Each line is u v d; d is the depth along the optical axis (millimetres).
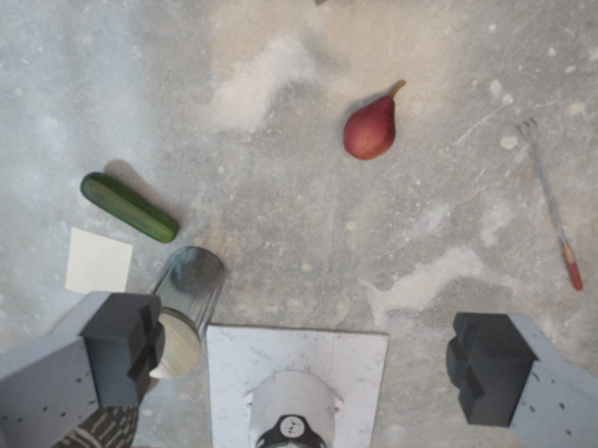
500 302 680
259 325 713
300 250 649
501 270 654
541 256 641
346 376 744
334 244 642
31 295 700
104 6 510
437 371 746
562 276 655
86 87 552
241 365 740
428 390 767
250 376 750
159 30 520
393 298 682
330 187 603
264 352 725
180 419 818
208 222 632
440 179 593
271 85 545
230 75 541
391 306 689
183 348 510
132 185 610
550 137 563
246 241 644
